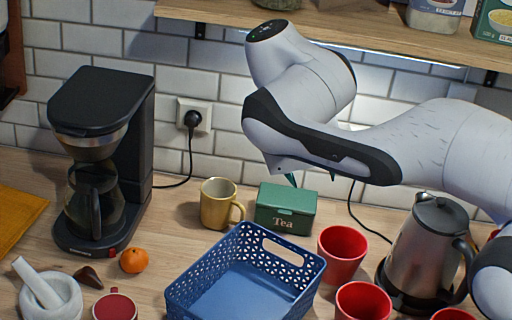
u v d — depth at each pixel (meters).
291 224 1.338
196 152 1.455
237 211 1.404
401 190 1.438
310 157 0.760
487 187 0.604
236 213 1.398
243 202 1.435
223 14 1.017
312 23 1.023
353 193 1.461
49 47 1.340
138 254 1.183
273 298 1.179
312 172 1.443
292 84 0.796
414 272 1.139
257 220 1.349
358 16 1.082
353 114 1.339
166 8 1.023
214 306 1.146
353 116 1.342
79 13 1.283
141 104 1.182
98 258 1.217
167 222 1.346
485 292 0.570
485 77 1.238
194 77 1.339
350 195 1.423
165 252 1.265
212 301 1.156
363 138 0.695
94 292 1.146
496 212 0.626
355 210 1.453
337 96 0.812
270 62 0.855
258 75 0.881
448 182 0.645
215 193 1.370
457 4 1.026
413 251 1.128
